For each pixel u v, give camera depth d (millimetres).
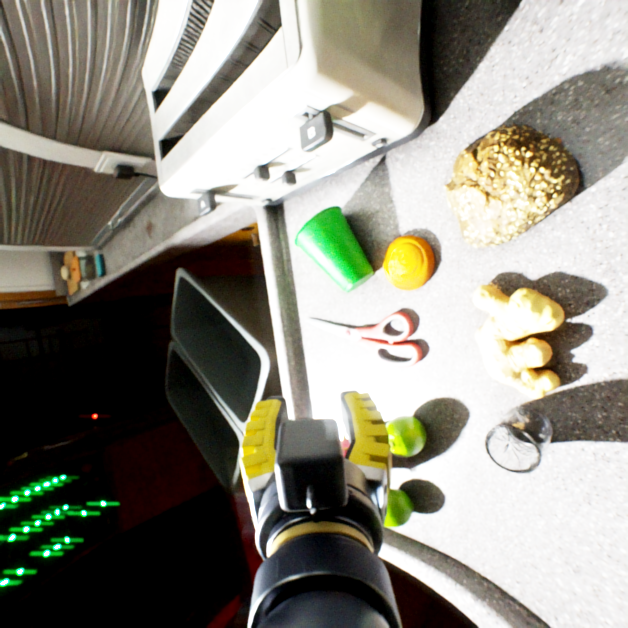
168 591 3174
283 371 616
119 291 1967
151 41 419
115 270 1407
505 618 396
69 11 446
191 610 2952
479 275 377
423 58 360
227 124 326
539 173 295
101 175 818
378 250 469
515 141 306
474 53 351
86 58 490
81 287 2008
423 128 376
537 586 387
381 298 476
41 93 555
